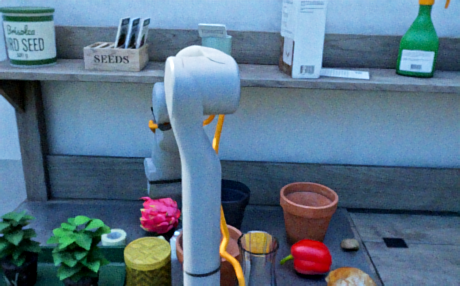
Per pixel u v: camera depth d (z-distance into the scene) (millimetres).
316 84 926
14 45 948
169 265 816
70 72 933
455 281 925
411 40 966
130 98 1166
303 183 1083
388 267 964
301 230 1000
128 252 809
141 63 974
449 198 1197
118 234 1028
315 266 896
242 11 1084
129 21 1010
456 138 1183
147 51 1034
